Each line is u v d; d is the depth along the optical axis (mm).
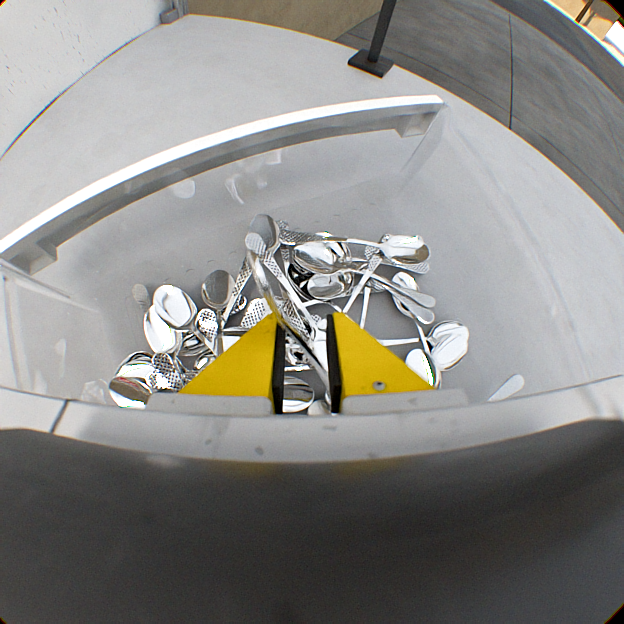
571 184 384
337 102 358
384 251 263
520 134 1474
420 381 71
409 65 1526
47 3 178
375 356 80
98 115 325
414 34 1711
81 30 277
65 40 265
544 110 1664
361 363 78
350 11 1418
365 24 1668
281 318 78
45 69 275
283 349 93
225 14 707
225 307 257
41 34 216
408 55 1572
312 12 1109
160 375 205
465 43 1813
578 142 1628
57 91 329
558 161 1471
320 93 360
